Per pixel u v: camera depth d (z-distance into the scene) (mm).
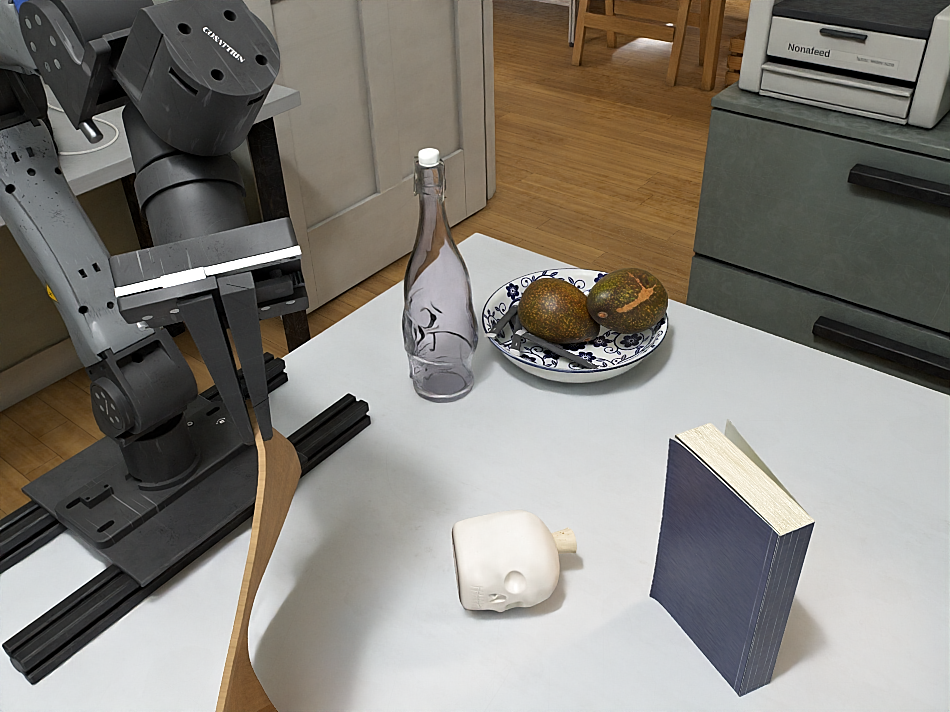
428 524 822
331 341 1065
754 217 1758
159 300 470
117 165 1428
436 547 799
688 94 3704
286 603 754
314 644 720
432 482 866
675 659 699
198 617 745
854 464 870
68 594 768
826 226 1672
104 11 499
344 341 1064
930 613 727
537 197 2972
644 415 939
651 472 869
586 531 810
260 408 518
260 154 1710
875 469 864
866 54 1533
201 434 863
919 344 1669
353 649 715
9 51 562
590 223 2814
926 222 1552
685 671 690
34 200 702
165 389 738
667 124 3450
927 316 1633
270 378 985
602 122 3485
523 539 711
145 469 792
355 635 726
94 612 720
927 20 1494
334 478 875
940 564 768
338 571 780
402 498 850
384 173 2468
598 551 790
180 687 692
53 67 509
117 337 720
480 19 2559
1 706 683
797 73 1608
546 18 4654
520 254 1220
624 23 3816
